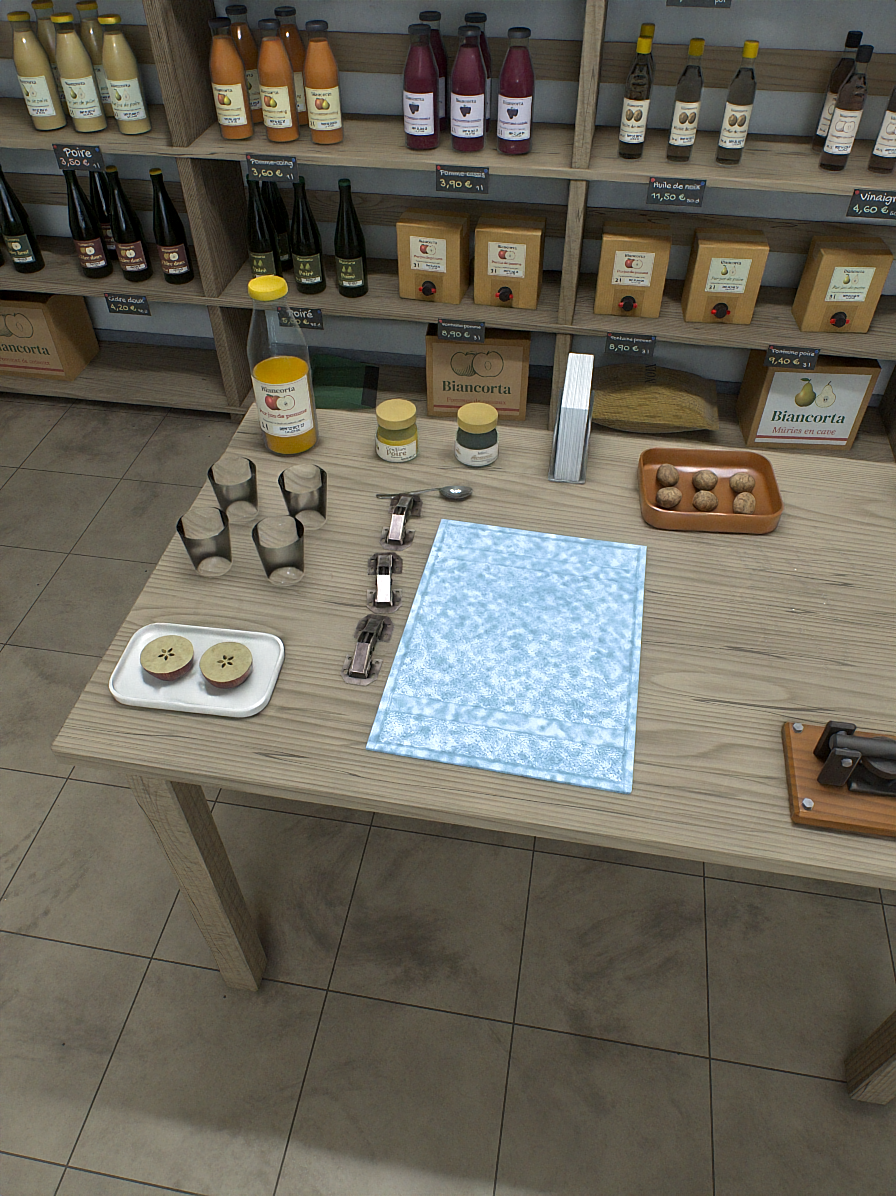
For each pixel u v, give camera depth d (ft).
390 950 5.201
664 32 6.938
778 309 7.872
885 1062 4.231
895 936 5.236
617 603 3.629
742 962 5.136
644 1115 4.578
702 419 8.250
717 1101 4.621
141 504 8.154
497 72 7.309
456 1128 4.542
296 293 8.149
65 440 8.883
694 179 6.639
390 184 8.158
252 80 7.281
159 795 3.545
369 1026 4.900
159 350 9.749
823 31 6.751
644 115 6.612
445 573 3.763
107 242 8.524
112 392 9.151
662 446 4.423
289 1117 4.583
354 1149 4.478
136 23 7.551
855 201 6.551
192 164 7.282
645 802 2.984
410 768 3.086
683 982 5.057
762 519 3.870
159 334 9.746
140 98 7.200
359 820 5.814
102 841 5.717
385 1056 4.790
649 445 4.429
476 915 5.349
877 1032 4.365
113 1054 4.804
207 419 9.127
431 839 5.713
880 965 5.116
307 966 5.138
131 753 3.139
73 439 8.894
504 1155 4.455
